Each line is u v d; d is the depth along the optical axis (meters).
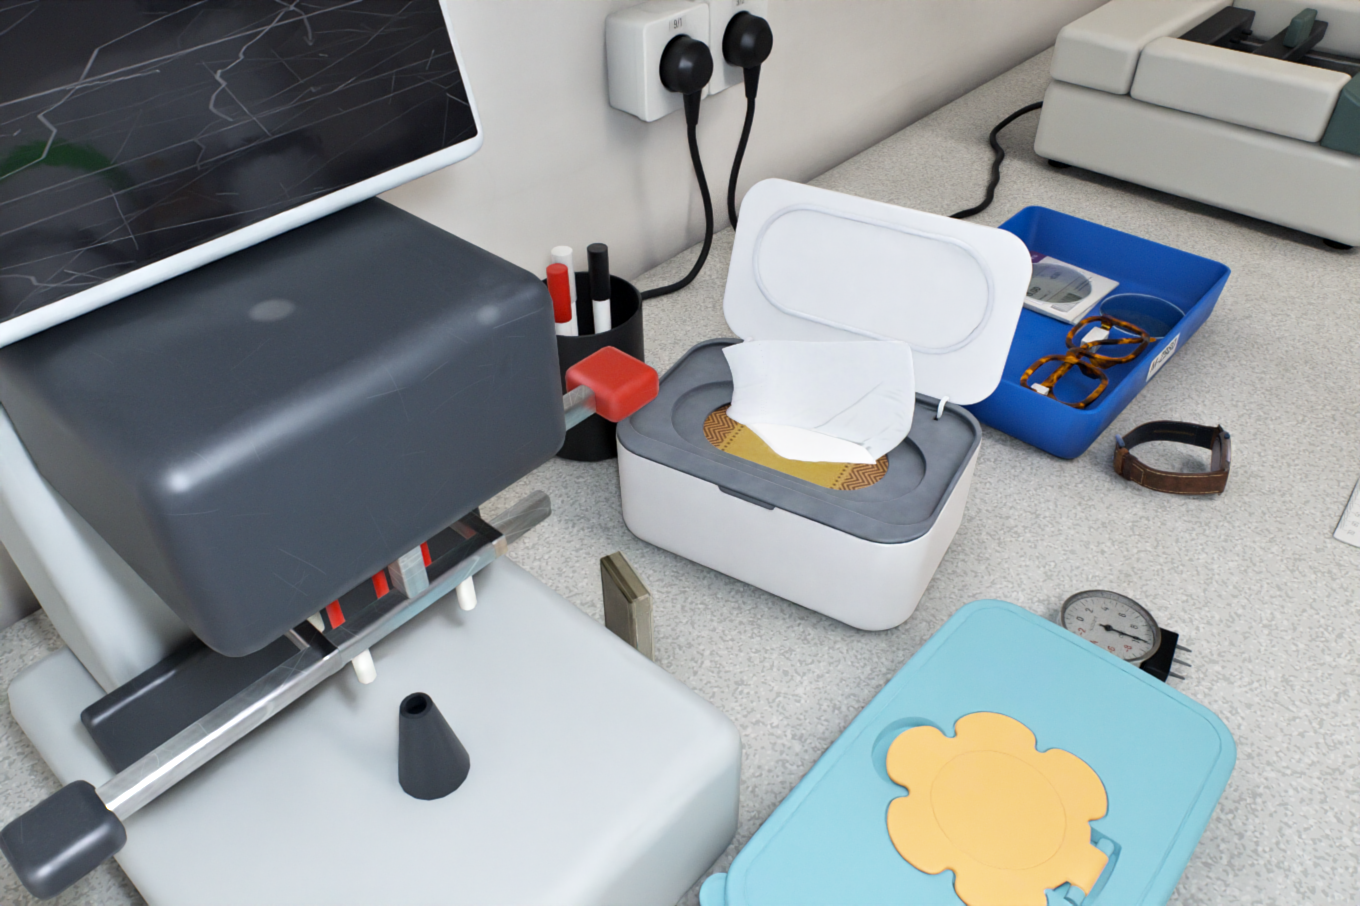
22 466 0.307
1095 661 0.497
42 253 0.243
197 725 0.271
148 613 0.362
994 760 0.454
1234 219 0.932
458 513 0.289
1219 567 0.599
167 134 0.257
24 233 0.240
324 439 0.241
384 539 0.270
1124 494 0.649
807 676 0.543
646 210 0.858
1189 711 0.473
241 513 0.232
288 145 0.279
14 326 0.245
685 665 0.550
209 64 0.261
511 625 0.449
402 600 0.304
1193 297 0.806
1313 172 0.858
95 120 0.245
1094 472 0.666
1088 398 0.690
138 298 0.271
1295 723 0.515
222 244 0.275
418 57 0.301
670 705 0.415
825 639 0.562
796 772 0.498
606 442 0.673
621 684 0.424
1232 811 0.479
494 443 0.287
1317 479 0.657
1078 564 0.602
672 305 0.833
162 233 0.261
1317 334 0.785
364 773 0.393
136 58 0.249
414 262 0.284
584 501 0.652
